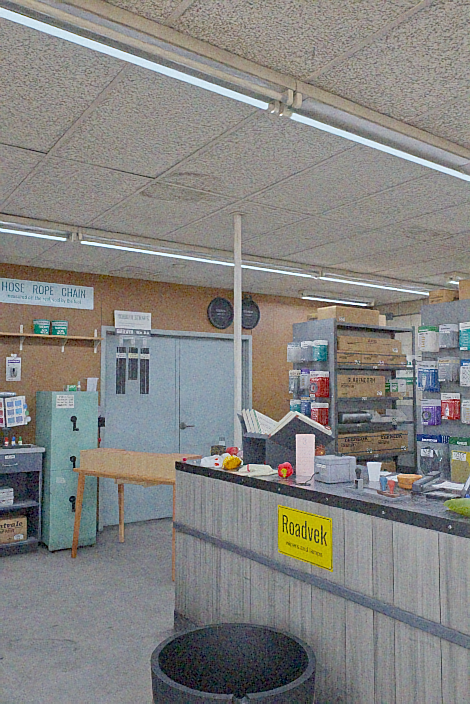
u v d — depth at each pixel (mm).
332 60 2095
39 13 1746
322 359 5569
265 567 2755
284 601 2631
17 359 5440
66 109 2465
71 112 2492
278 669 2312
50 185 3380
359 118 2423
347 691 2295
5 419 5275
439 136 2727
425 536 2020
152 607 3789
